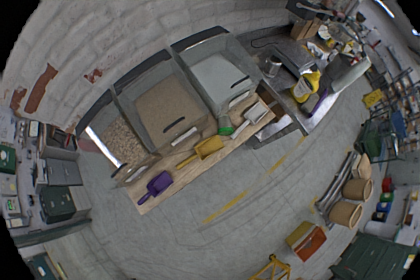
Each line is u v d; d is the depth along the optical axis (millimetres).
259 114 566
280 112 1087
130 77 348
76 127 310
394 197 804
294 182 1314
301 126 521
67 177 934
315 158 1372
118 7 144
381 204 1036
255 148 1316
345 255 916
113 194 1230
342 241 1097
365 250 614
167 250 1126
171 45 377
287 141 1406
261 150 1379
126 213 1193
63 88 187
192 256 1123
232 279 1050
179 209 1239
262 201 1272
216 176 1318
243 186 1303
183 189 1283
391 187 969
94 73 267
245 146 1384
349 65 447
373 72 1628
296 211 1245
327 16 224
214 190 1290
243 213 1245
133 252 1078
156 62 359
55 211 491
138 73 350
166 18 285
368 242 678
